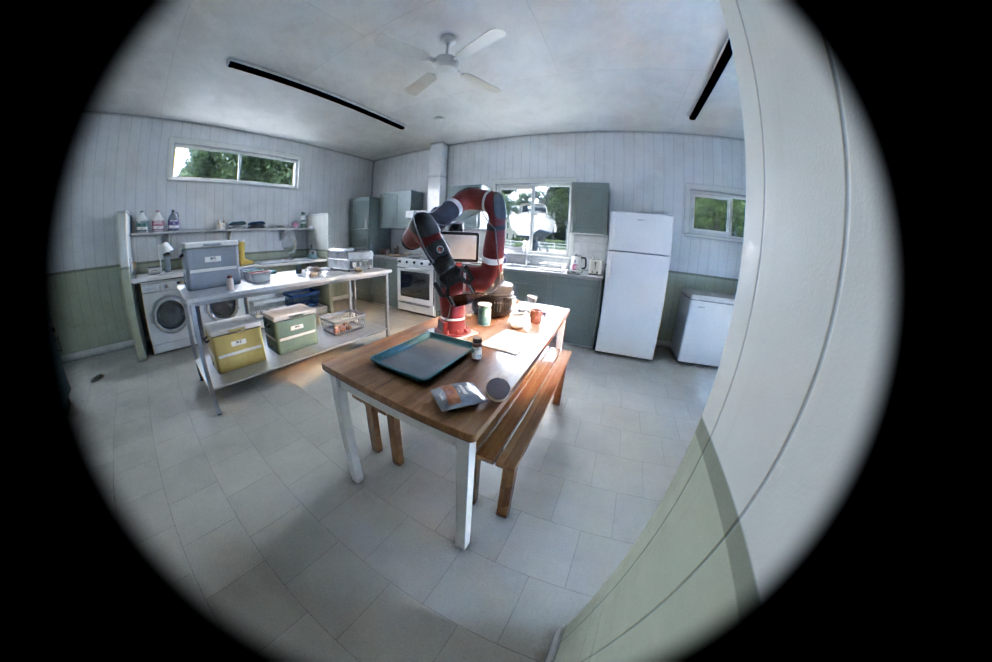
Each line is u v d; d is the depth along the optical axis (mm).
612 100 2332
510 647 456
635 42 1391
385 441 1525
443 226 1125
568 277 3130
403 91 2477
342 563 718
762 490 123
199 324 2570
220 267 1603
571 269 3393
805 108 109
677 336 2822
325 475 1172
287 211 3796
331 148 4217
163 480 743
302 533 804
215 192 2722
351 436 1125
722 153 2464
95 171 1273
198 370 1695
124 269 1510
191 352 2139
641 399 2014
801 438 104
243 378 1596
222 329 1590
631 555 340
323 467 1224
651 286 2624
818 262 118
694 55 1310
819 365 105
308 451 1317
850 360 77
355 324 3039
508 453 966
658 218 2491
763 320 194
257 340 1853
